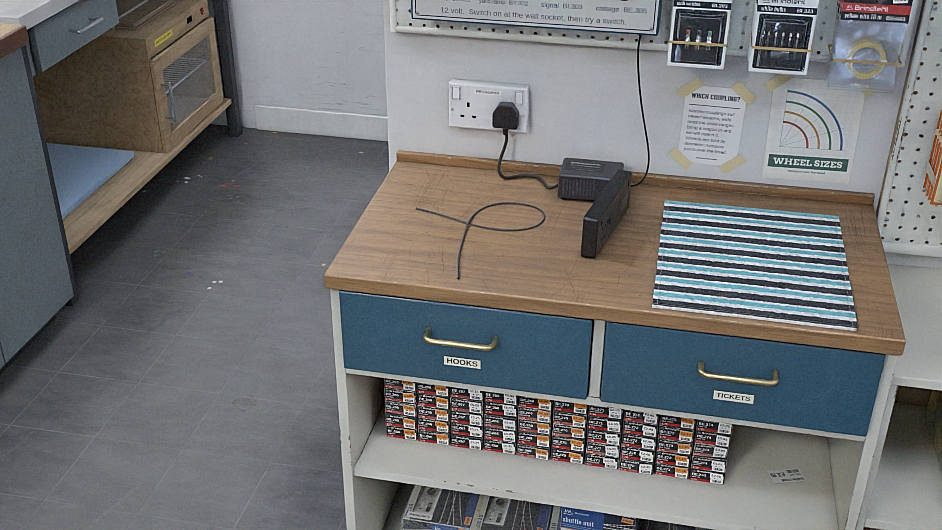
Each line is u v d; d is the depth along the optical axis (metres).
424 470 1.957
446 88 2.016
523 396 1.921
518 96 1.957
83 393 2.806
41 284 2.890
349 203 3.734
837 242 1.814
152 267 3.357
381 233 1.845
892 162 1.881
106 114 3.671
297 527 2.390
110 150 3.672
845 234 1.846
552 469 1.960
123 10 3.683
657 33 1.795
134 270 3.341
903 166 1.882
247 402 2.774
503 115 1.963
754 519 1.853
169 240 3.505
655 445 1.914
